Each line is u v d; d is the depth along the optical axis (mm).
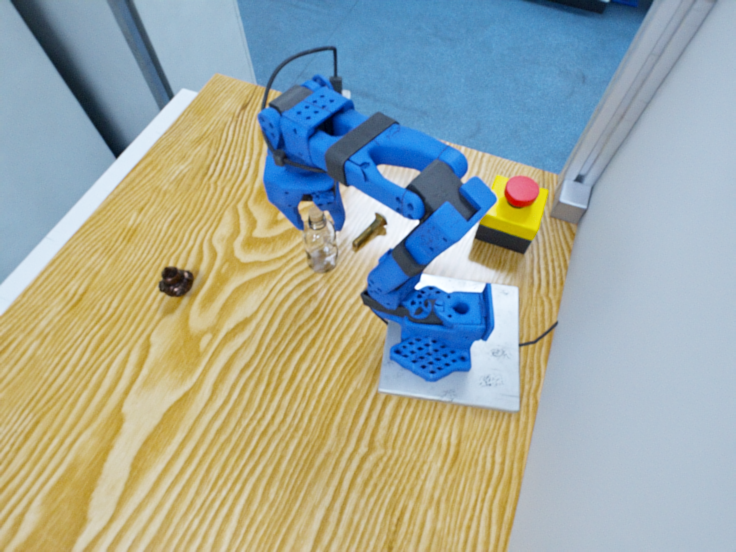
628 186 449
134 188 618
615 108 499
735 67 311
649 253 341
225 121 684
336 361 507
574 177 595
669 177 355
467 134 1788
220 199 613
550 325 536
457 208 301
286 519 431
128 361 501
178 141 662
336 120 347
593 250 491
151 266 560
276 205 453
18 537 419
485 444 469
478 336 456
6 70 1013
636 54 447
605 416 317
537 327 534
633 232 390
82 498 435
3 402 476
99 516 428
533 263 577
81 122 1227
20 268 557
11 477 442
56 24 1106
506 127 1812
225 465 452
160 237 581
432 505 440
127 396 482
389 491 445
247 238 584
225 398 484
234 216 600
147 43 1105
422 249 322
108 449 457
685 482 210
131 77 1159
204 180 628
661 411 250
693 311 253
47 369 494
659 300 298
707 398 215
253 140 667
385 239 589
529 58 2027
